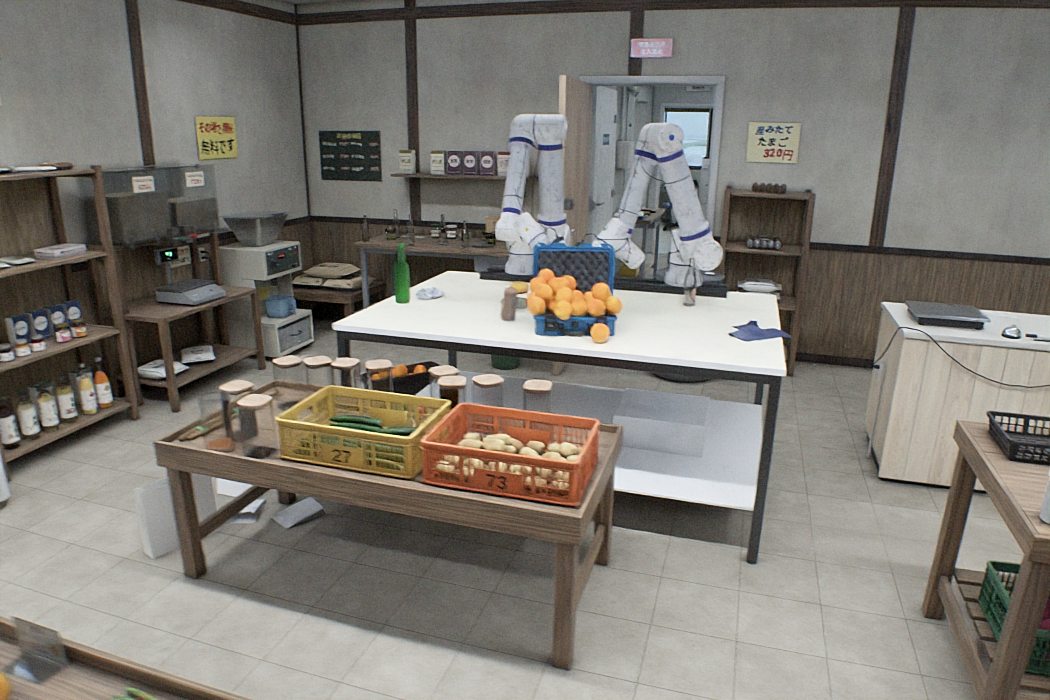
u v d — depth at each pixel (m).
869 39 4.672
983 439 2.217
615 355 2.775
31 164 3.780
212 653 2.330
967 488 2.352
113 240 4.136
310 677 2.239
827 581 2.749
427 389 4.103
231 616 2.515
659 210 7.959
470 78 5.582
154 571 2.760
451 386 2.646
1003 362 3.203
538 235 3.431
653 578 2.773
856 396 4.708
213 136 5.098
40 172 3.524
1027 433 2.236
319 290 5.981
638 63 5.168
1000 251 4.788
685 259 3.618
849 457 3.816
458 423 2.591
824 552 2.943
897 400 3.399
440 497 2.218
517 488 2.233
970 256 4.851
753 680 2.243
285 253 5.277
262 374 5.014
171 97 4.686
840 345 5.302
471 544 2.993
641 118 9.167
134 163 4.458
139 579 2.706
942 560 2.447
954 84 4.591
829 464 3.735
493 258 5.362
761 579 2.765
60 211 3.944
